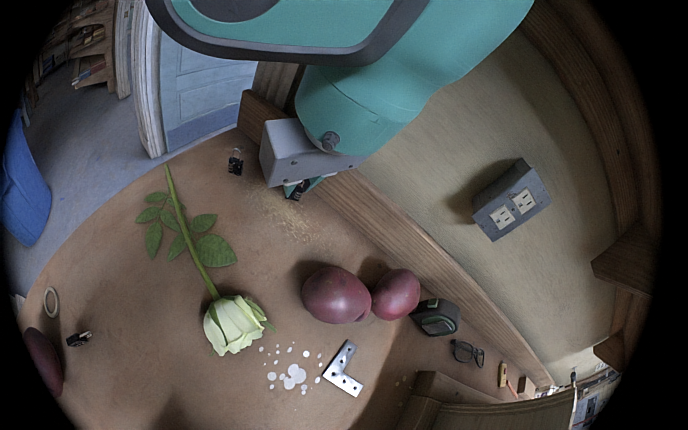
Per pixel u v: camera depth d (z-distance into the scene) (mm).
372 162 316
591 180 112
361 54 58
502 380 271
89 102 819
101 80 789
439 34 52
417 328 289
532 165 176
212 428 103
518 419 67
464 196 263
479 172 231
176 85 814
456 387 207
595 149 90
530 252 232
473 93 180
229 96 1292
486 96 172
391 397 203
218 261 216
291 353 198
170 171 245
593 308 142
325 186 331
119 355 93
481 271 312
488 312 293
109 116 944
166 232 202
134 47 467
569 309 201
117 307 122
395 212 290
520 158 184
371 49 56
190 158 273
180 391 114
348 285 208
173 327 152
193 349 151
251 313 166
